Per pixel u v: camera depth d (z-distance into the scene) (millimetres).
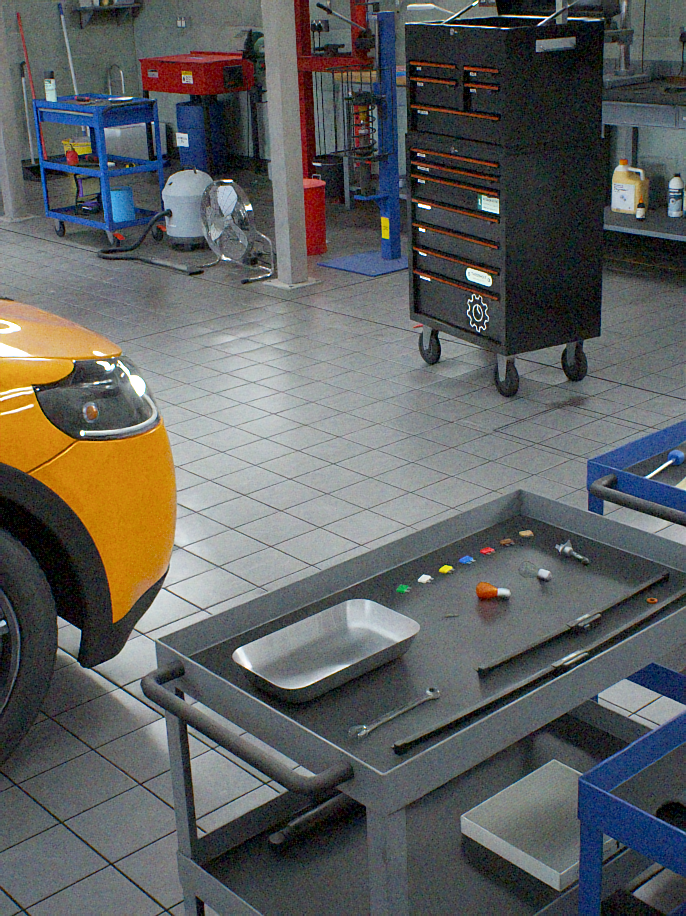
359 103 7351
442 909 1857
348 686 1765
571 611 1936
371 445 4962
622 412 5191
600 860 1594
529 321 5270
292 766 3044
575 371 5543
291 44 6919
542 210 5148
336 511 4399
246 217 7509
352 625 1904
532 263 5197
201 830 2839
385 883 1556
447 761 1568
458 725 1668
